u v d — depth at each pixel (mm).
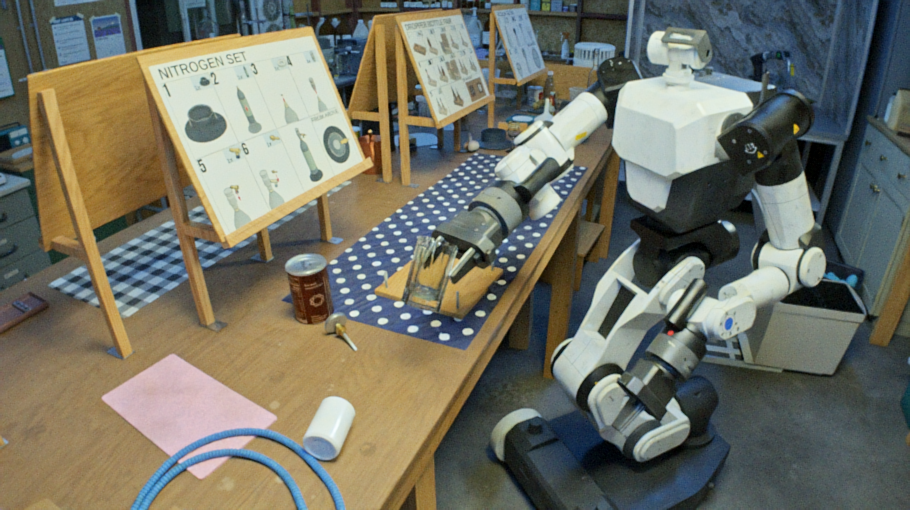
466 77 1737
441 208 1505
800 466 1714
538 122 1179
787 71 2997
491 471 1754
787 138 892
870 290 2442
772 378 2141
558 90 2916
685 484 1488
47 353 896
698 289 901
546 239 1333
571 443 1647
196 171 820
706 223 1181
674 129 1008
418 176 1747
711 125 985
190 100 828
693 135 996
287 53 1040
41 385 817
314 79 1099
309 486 674
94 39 2987
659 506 1424
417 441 749
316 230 1378
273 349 933
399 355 924
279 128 993
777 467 1719
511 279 1156
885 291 2314
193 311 1036
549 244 1326
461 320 1018
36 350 901
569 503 1421
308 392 836
